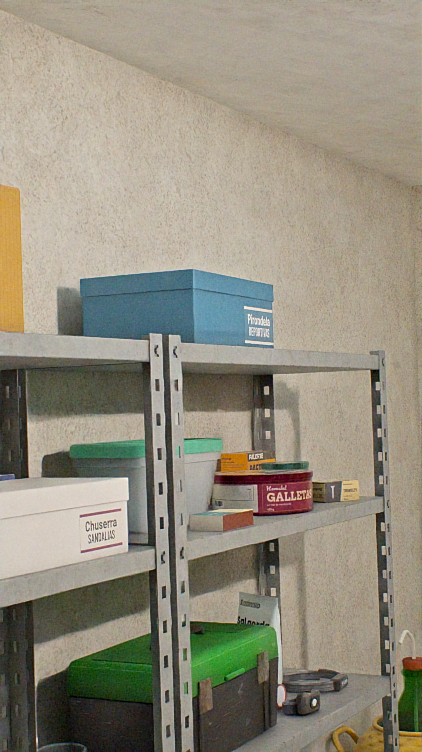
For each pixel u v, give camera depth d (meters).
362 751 2.872
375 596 3.331
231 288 2.093
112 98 2.268
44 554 1.544
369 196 3.412
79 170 2.164
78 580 1.582
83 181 2.173
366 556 3.285
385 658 2.585
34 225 2.041
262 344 2.211
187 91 2.520
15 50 2.014
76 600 2.104
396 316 3.565
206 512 2.024
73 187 2.145
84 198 2.174
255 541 2.030
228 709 2.027
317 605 2.990
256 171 2.789
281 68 2.383
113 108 2.270
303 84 2.507
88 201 2.185
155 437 1.757
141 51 2.240
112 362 1.764
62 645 2.063
